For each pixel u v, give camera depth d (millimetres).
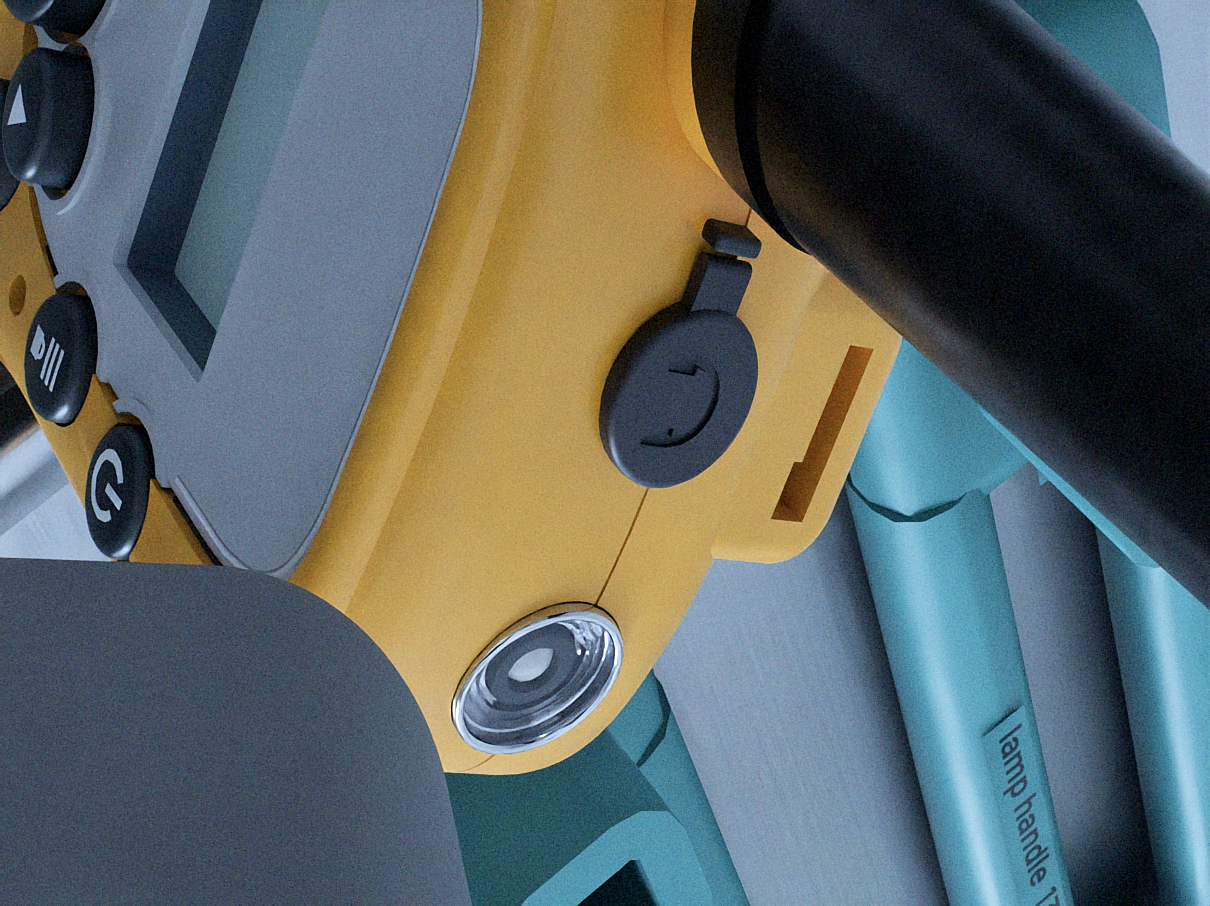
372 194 147
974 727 315
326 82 151
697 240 145
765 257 149
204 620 54
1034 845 329
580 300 143
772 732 323
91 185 169
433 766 55
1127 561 325
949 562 299
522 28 138
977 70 127
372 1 148
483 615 150
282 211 153
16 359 175
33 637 53
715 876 303
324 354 149
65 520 258
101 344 166
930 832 348
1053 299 120
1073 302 119
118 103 168
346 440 147
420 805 51
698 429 150
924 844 348
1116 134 124
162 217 167
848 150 130
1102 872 371
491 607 150
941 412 287
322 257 150
